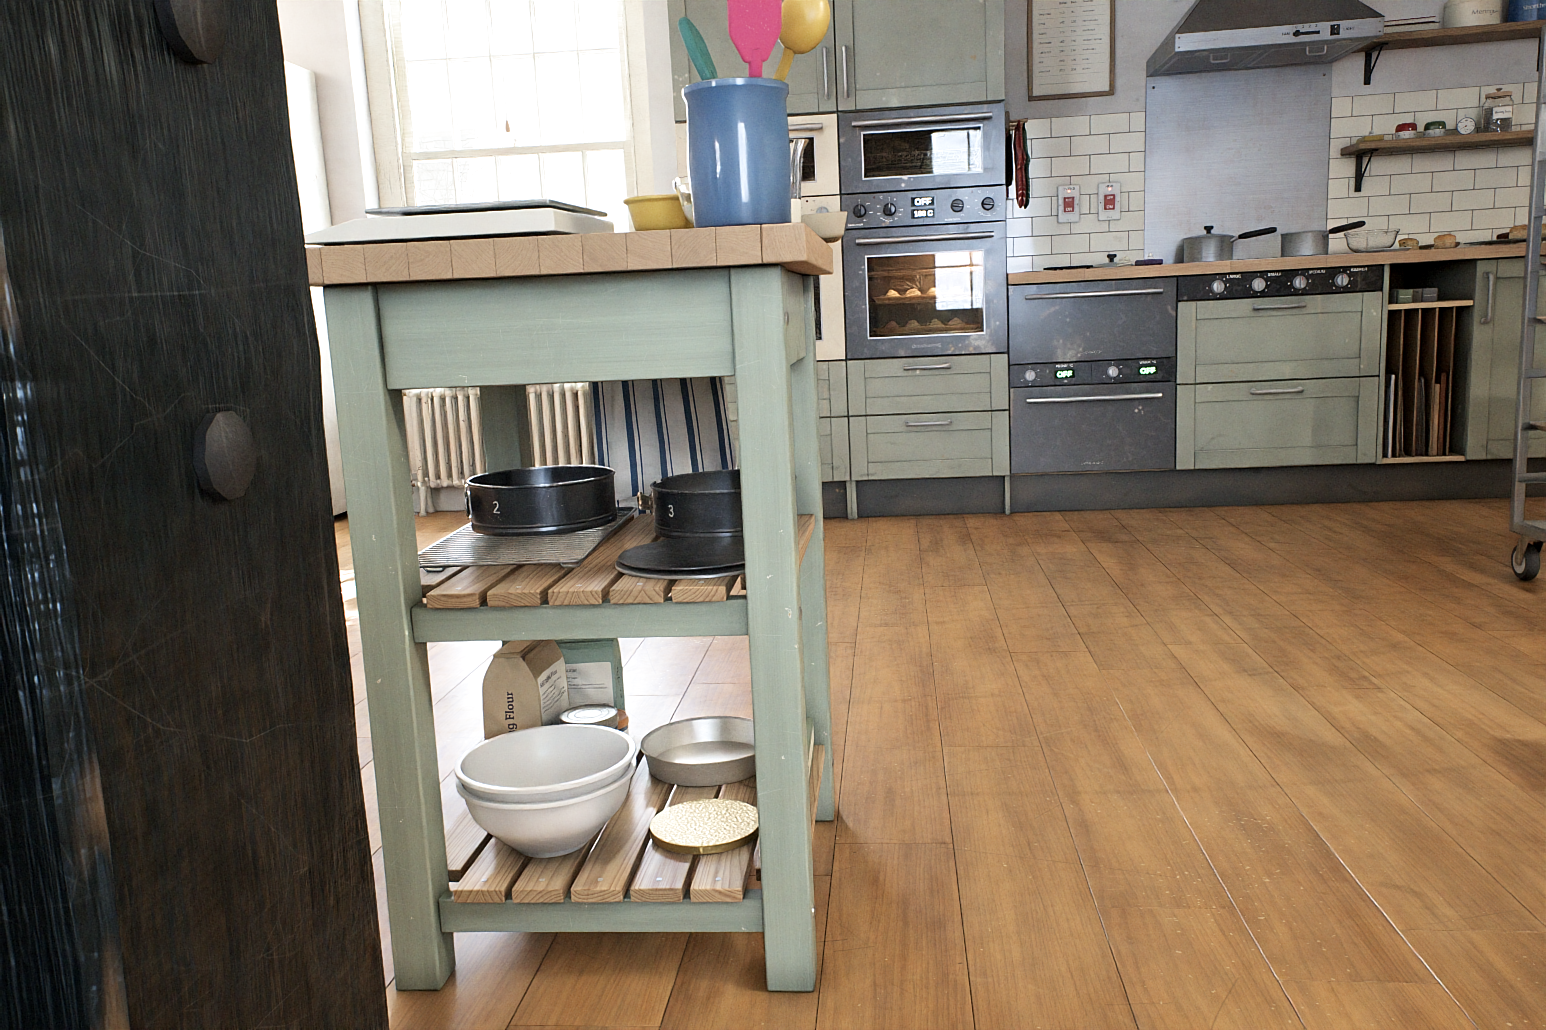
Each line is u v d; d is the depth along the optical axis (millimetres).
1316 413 4404
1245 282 4347
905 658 2790
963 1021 1383
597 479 1676
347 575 4034
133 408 191
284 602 236
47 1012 184
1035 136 4882
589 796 1490
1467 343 4342
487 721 1730
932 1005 1416
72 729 178
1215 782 2016
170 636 199
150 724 193
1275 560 3614
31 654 174
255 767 223
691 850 1539
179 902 200
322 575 251
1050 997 1423
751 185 1287
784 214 1318
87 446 181
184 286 206
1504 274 4263
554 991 1484
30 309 170
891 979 1474
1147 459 4479
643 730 2390
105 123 188
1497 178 4757
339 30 5077
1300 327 4359
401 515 1417
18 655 175
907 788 2044
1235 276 4346
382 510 1400
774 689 1393
